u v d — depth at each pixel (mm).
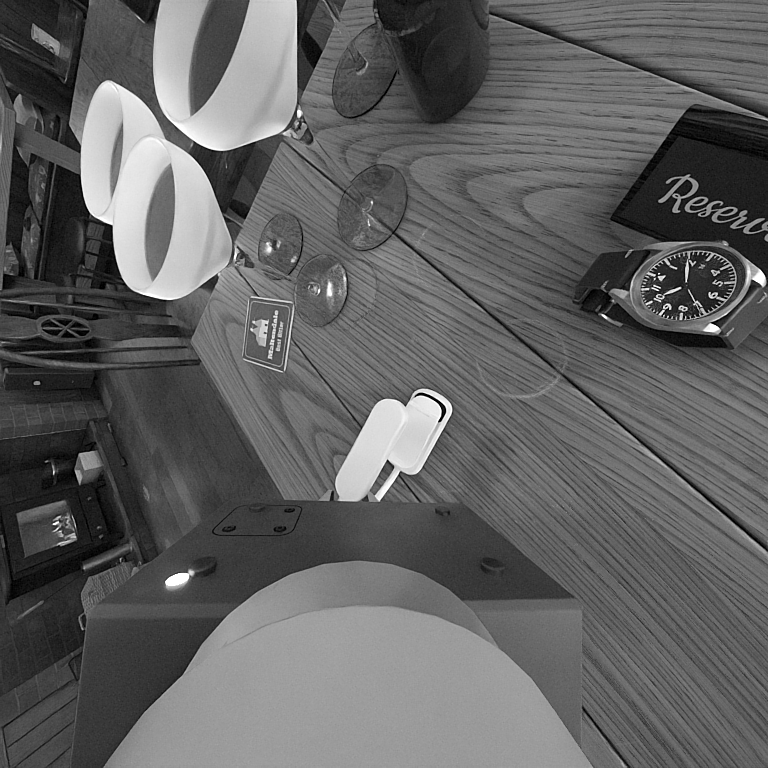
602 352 187
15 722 1403
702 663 169
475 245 226
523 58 202
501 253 216
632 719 188
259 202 358
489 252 221
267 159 1381
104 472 2487
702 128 122
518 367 214
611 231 182
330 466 318
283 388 352
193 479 1926
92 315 2652
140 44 505
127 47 534
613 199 180
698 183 136
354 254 287
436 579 63
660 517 176
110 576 2037
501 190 214
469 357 233
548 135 196
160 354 2086
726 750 165
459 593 59
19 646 1944
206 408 1790
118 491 2398
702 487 166
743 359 155
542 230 201
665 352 171
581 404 195
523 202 207
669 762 178
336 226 297
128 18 526
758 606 156
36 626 2048
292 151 324
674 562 173
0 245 1469
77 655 1642
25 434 2324
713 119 119
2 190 1337
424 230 247
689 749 173
